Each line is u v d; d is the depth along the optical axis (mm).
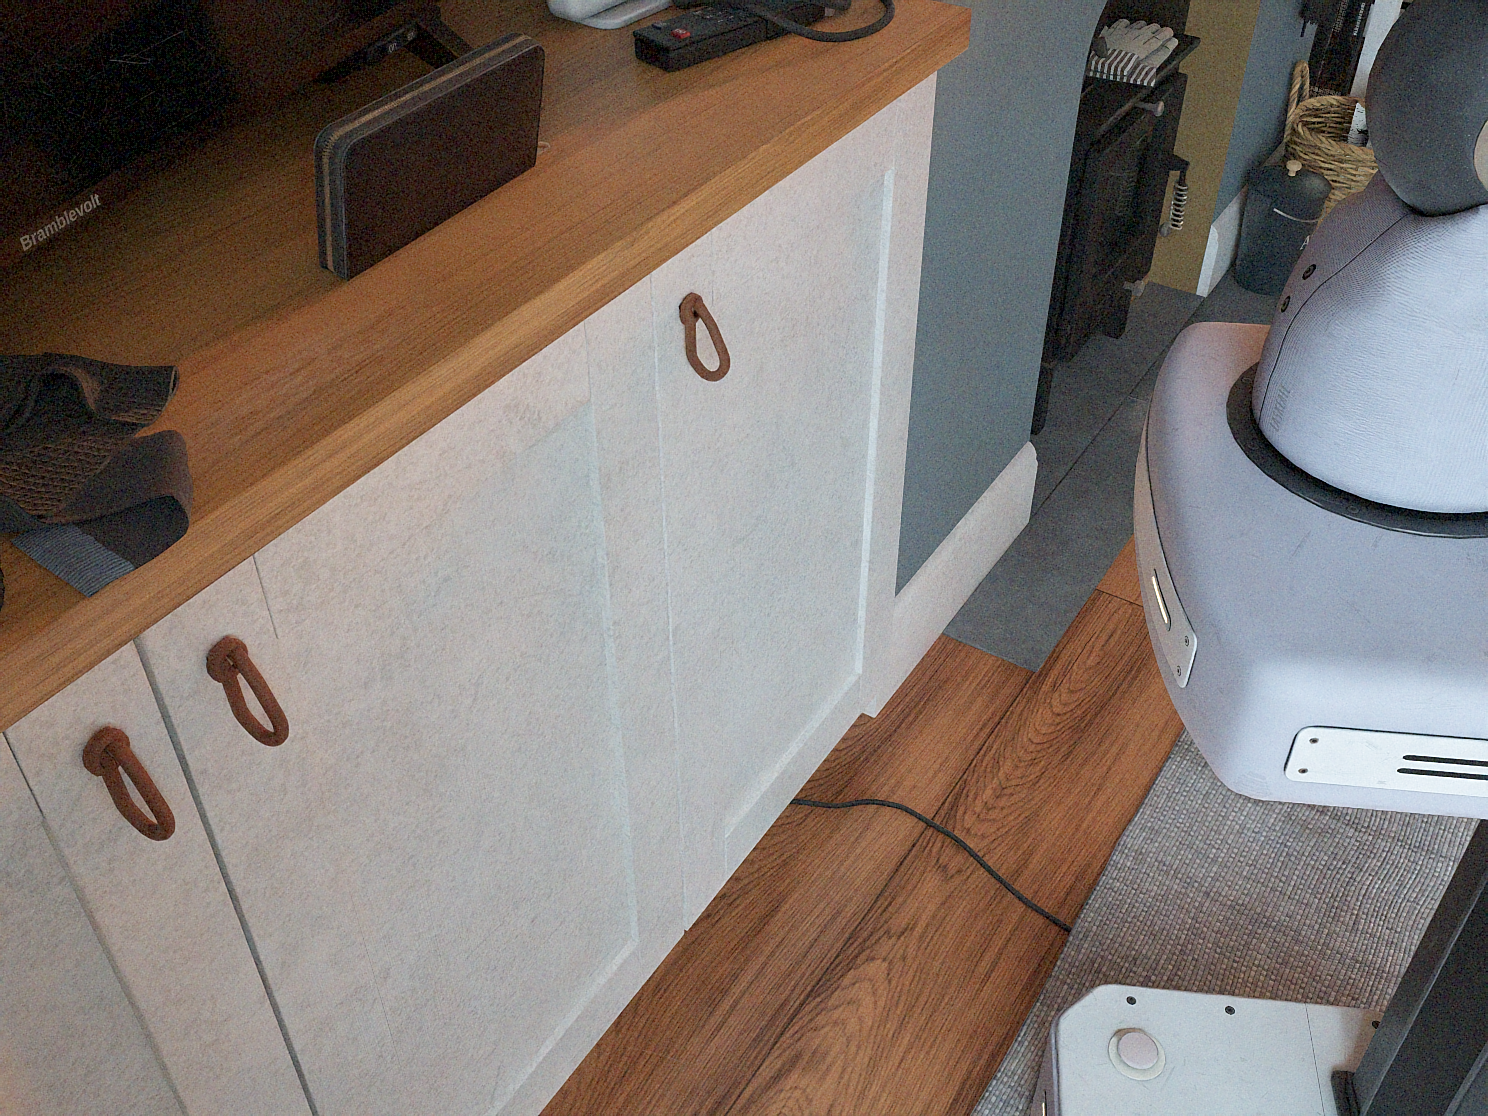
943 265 1598
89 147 814
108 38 808
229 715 806
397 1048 1108
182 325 857
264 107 944
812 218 1196
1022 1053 1507
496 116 944
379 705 937
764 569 1382
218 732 804
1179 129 2570
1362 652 586
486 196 987
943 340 1678
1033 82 1637
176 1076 877
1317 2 2579
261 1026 934
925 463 1773
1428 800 607
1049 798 1782
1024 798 1782
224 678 776
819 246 1244
